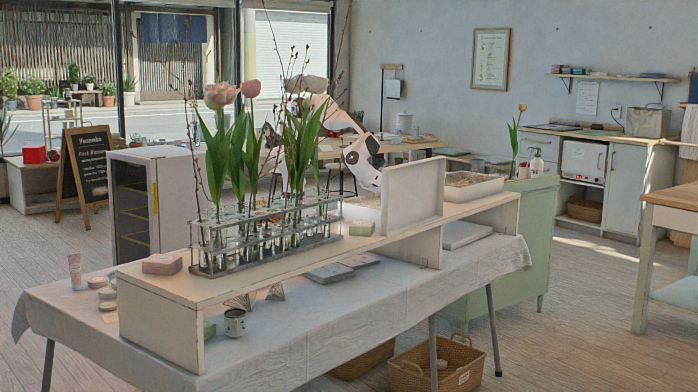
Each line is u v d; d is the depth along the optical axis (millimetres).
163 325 1705
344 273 2350
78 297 2137
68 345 2034
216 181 1792
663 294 3675
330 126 3105
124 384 3027
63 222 5759
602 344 3543
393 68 7999
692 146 4999
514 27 6599
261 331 1906
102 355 1906
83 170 5541
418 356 3137
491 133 6981
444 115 7468
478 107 7075
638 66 5667
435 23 7408
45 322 2119
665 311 4018
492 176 2964
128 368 1820
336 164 6280
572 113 6211
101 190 5670
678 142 5363
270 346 1812
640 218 5301
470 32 7038
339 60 8551
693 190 3682
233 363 1710
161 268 1779
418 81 7721
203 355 1640
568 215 5928
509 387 3068
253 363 1762
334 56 8532
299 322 1975
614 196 5443
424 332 3650
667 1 5414
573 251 5204
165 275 1781
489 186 2846
